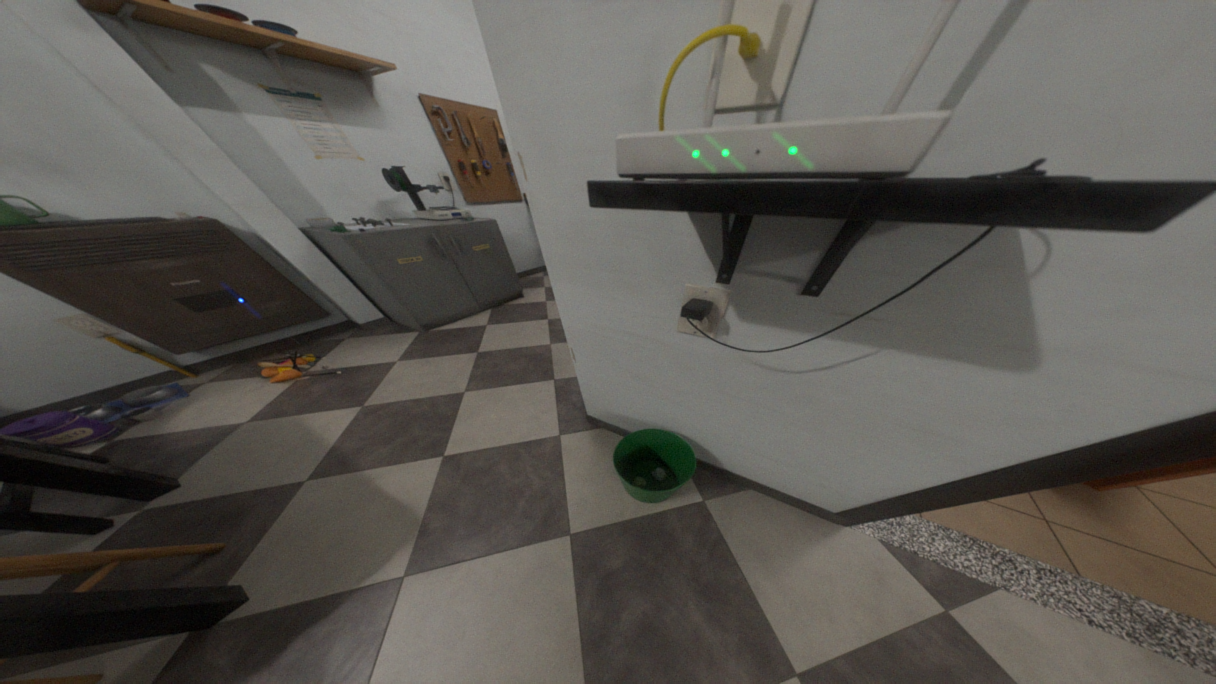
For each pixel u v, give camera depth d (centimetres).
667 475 91.3
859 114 22.9
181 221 109.3
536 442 103.2
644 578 67.9
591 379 82.7
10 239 87.1
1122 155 19.1
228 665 55.4
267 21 105.0
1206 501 84.9
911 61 17.4
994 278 26.6
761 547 73.7
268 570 69.0
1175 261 21.3
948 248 26.5
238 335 134.2
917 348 34.4
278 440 103.5
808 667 55.5
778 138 15.2
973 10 17.7
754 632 59.8
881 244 28.5
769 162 16.1
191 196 116.5
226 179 114.1
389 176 153.5
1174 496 86.2
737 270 37.5
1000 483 43.3
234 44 109.8
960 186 12.4
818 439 55.8
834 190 14.4
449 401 122.3
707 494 86.2
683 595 65.1
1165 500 85.1
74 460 72.8
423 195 182.6
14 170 89.7
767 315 40.5
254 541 74.5
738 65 23.6
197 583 66.7
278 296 139.3
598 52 27.5
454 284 176.8
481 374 139.5
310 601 63.9
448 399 123.4
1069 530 77.6
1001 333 29.5
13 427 91.8
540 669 55.1
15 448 66.0
